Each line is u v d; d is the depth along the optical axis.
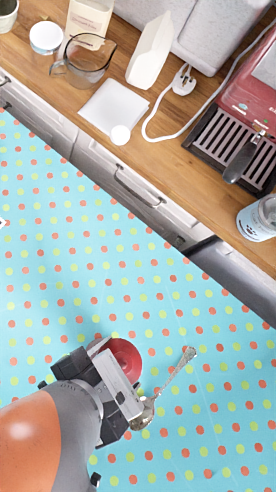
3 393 0.994
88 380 0.725
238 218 1.023
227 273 1.231
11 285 1.079
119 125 1.094
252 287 1.186
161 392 0.998
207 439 0.965
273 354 1.028
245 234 1.008
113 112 1.129
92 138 1.206
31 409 0.607
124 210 1.150
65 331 1.042
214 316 1.057
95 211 1.148
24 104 1.364
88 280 1.085
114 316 1.055
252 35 1.225
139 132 1.115
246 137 1.062
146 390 0.999
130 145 1.102
